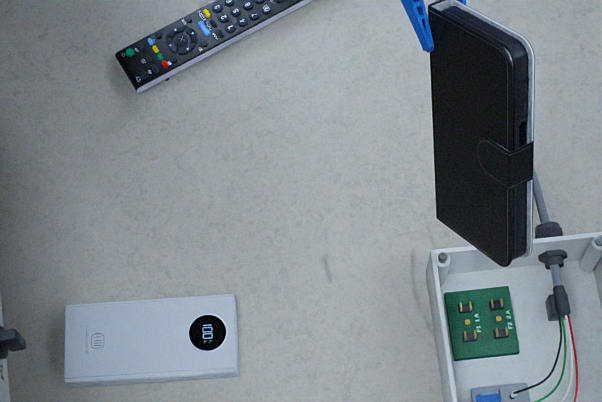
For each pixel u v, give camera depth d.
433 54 0.841
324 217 1.130
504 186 0.824
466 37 0.800
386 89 1.175
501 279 1.101
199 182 1.145
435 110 0.867
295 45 1.194
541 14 1.200
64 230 1.131
